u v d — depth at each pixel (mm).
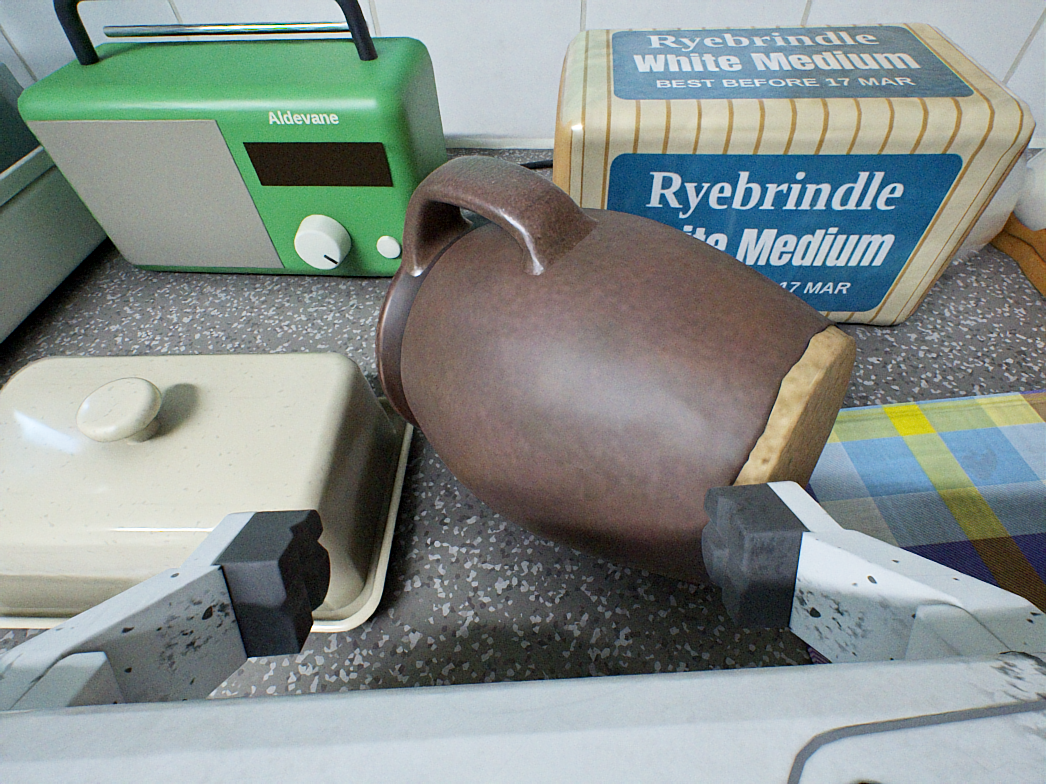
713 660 196
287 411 200
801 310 147
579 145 230
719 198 242
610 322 143
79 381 214
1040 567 208
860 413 259
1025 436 246
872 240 251
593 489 146
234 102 266
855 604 74
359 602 207
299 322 324
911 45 253
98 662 61
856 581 74
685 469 134
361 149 275
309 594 93
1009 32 366
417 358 183
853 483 235
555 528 165
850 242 252
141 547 173
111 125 277
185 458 188
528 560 223
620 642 201
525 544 227
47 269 334
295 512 92
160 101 270
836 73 236
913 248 253
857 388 273
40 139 287
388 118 264
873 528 222
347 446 203
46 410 205
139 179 300
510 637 204
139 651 70
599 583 215
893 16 365
